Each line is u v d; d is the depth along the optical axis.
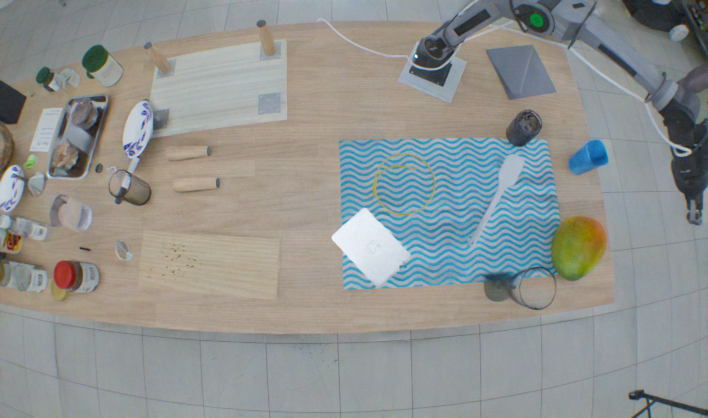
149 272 0.714
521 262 0.739
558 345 1.496
